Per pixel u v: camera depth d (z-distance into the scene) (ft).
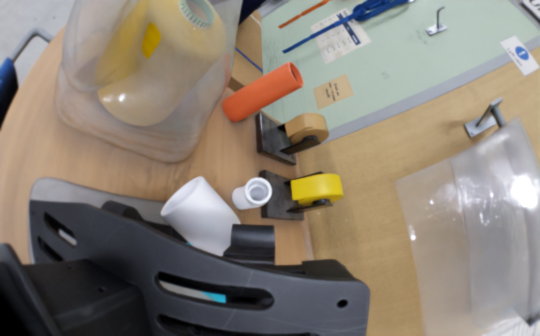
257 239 0.237
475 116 1.286
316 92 2.385
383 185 1.581
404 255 1.218
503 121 0.850
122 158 0.624
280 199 1.410
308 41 2.878
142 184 0.668
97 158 0.517
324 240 1.648
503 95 1.138
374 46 2.193
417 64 1.801
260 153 1.519
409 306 0.955
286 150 1.666
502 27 1.236
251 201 0.953
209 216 0.372
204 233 0.357
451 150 1.340
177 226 0.343
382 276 1.226
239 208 1.104
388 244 1.336
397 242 1.303
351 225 1.583
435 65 1.676
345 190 1.754
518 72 1.052
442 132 1.441
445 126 1.441
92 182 0.464
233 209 1.077
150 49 0.461
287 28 3.345
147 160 0.734
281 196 1.437
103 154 0.547
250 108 1.305
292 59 2.901
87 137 0.498
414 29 1.956
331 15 2.831
